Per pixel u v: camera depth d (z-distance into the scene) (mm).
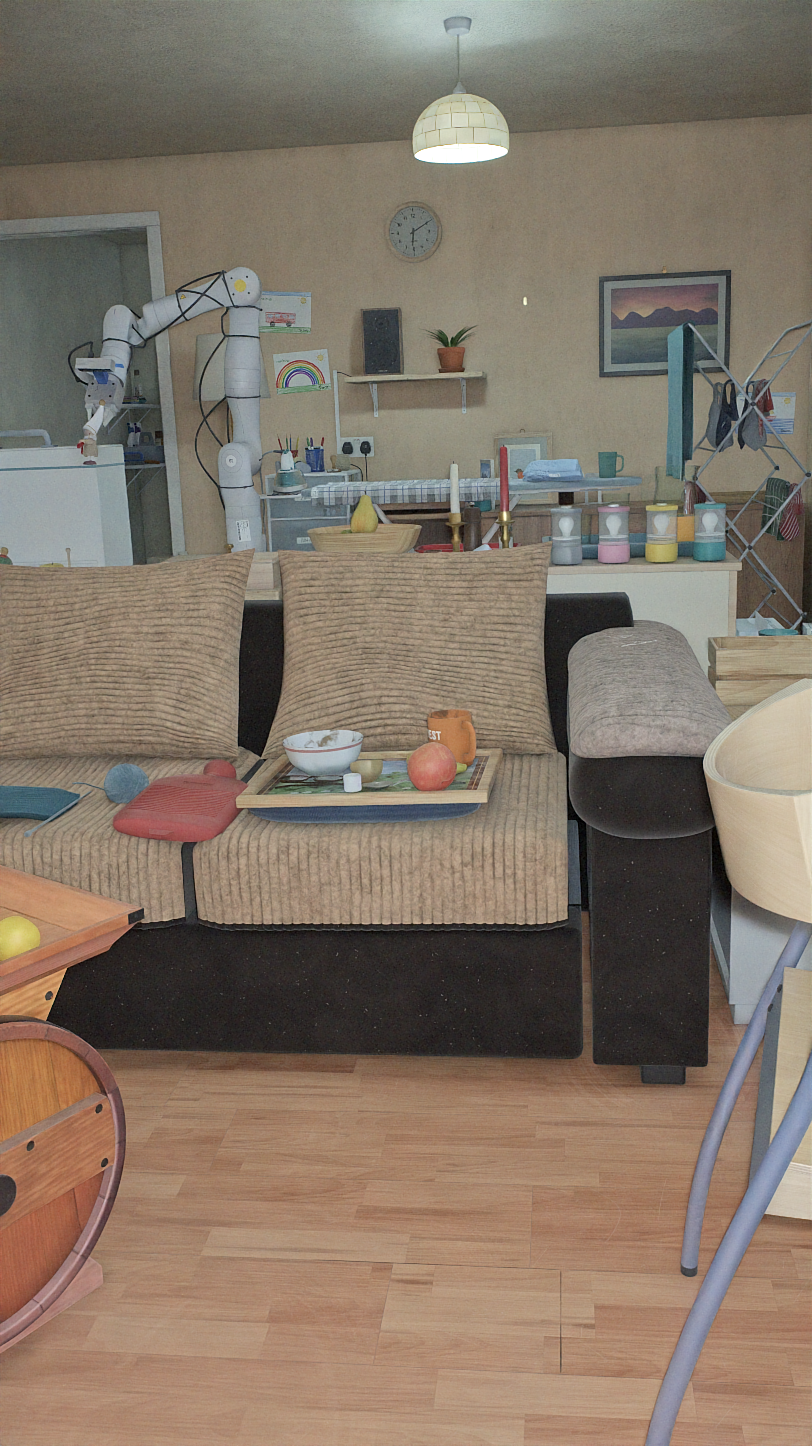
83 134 5123
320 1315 1622
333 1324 1605
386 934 2128
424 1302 1639
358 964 2145
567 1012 2123
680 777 1943
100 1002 2217
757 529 5224
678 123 5315
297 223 5580
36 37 3867
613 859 2041
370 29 3913
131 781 2326
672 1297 1631
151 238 5648
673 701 1994
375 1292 1661
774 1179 1108
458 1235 1772
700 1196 1636
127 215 5636
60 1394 1505
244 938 2157
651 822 1963
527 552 2666
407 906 2087
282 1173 1936
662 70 4504
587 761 1996
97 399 3042
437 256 5547
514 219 5476
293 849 2094
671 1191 1853
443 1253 1734
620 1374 1503
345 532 3084
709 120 5297
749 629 3181
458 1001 2140
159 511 8494
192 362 5772
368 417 5742
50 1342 1592
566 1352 1541
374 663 2536
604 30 4014
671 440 4189
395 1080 2198
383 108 4890
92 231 5697
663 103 4980
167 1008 2205
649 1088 2140
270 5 3658
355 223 5553
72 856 2145
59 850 2149
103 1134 1603
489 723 2492
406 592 2626
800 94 4921
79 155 5501
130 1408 1479
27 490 3143
